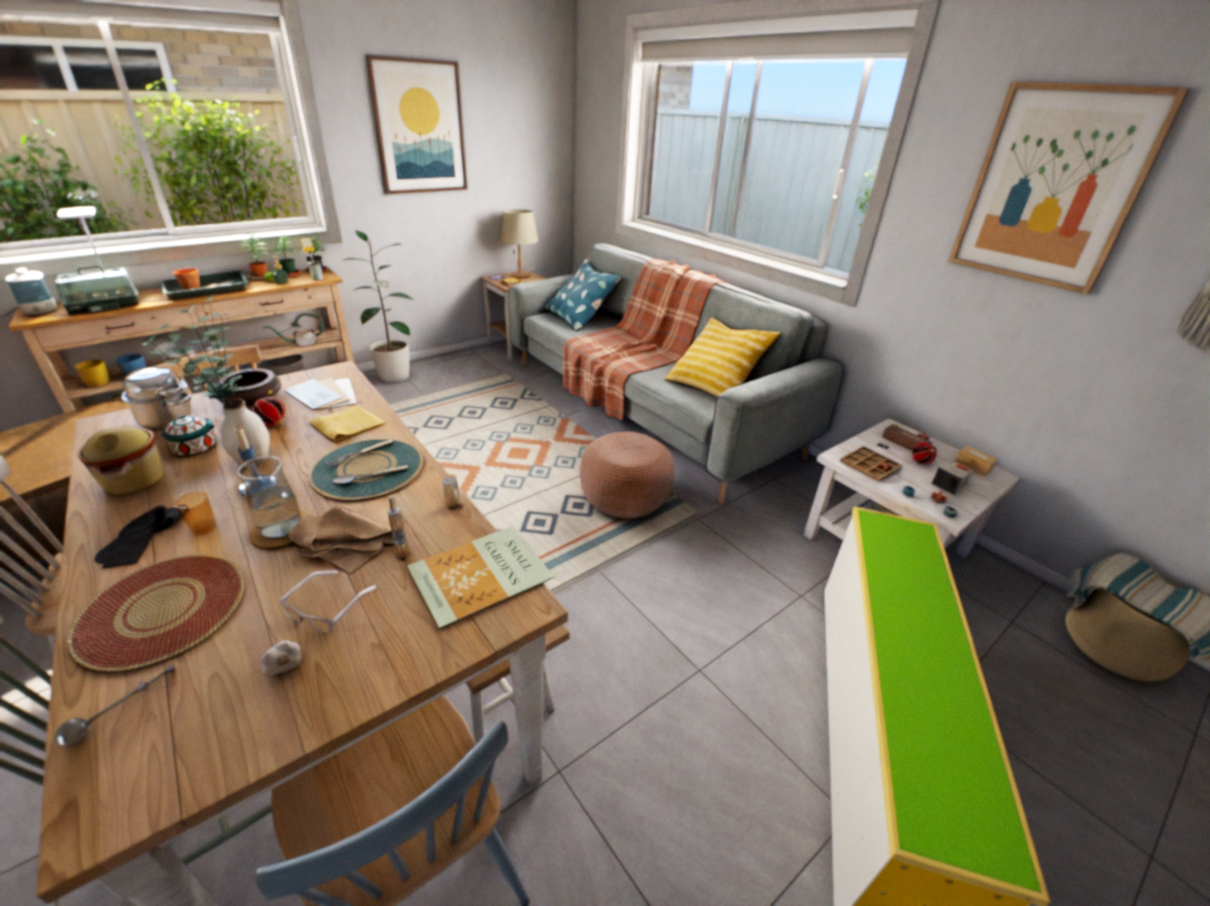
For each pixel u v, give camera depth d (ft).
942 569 5.852
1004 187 6.843
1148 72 5.552
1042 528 7.687
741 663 6.465
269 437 5.676
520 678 4.199
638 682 6.198
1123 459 6.715
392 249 11.948
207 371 4.752
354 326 12.200
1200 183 5.500
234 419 4.961
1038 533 7.747
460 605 3.894
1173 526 6.500
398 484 5.069
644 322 11.239
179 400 5.706
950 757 4.108
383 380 12.251
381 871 3.342
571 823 4.938
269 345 10.890
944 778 3.973
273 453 5.432
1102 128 5.948
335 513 4.573
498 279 13.166
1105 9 5.657
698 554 8.016
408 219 11.865
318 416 6.082
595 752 5.501
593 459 8.377
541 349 12.152
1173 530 6.511
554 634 4.929
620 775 5.319
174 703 3.182
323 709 3.205
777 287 10.033
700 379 9.161
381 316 12.466
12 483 6.412
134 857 2.591
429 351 13.542
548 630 3.862
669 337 10.753
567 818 4.972
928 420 8.549
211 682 3.311
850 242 21.524
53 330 8.330
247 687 3.297
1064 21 5.945
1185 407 6.110
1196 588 6.483
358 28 9.802
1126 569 6.498
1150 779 5.419
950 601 5.465
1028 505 7.749
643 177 12.453
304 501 4.822
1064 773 5.460
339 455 5.423
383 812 3.628
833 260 22.313
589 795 5.150
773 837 4.901
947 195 7.415
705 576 7.647
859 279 8.723
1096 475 6.992
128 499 4.732
